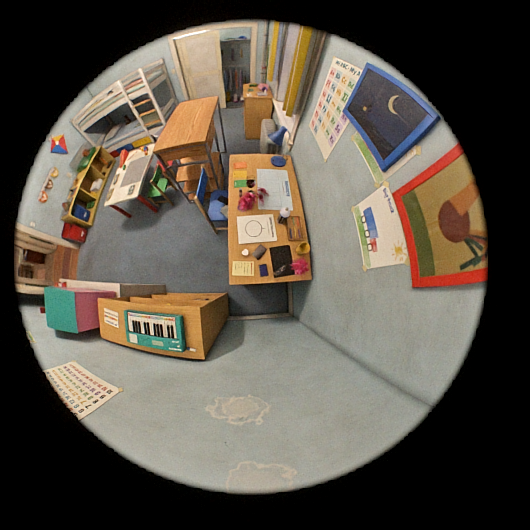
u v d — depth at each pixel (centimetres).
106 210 182.0
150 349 59.3
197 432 19.6
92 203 172.2
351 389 30.5
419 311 22.6
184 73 126.7
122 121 180.1
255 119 168.6
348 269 60.0
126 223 177.8
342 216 62.0
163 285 159.4
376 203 39.2
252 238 101.6
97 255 167.4
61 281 84.1
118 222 178.0
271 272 98.4
